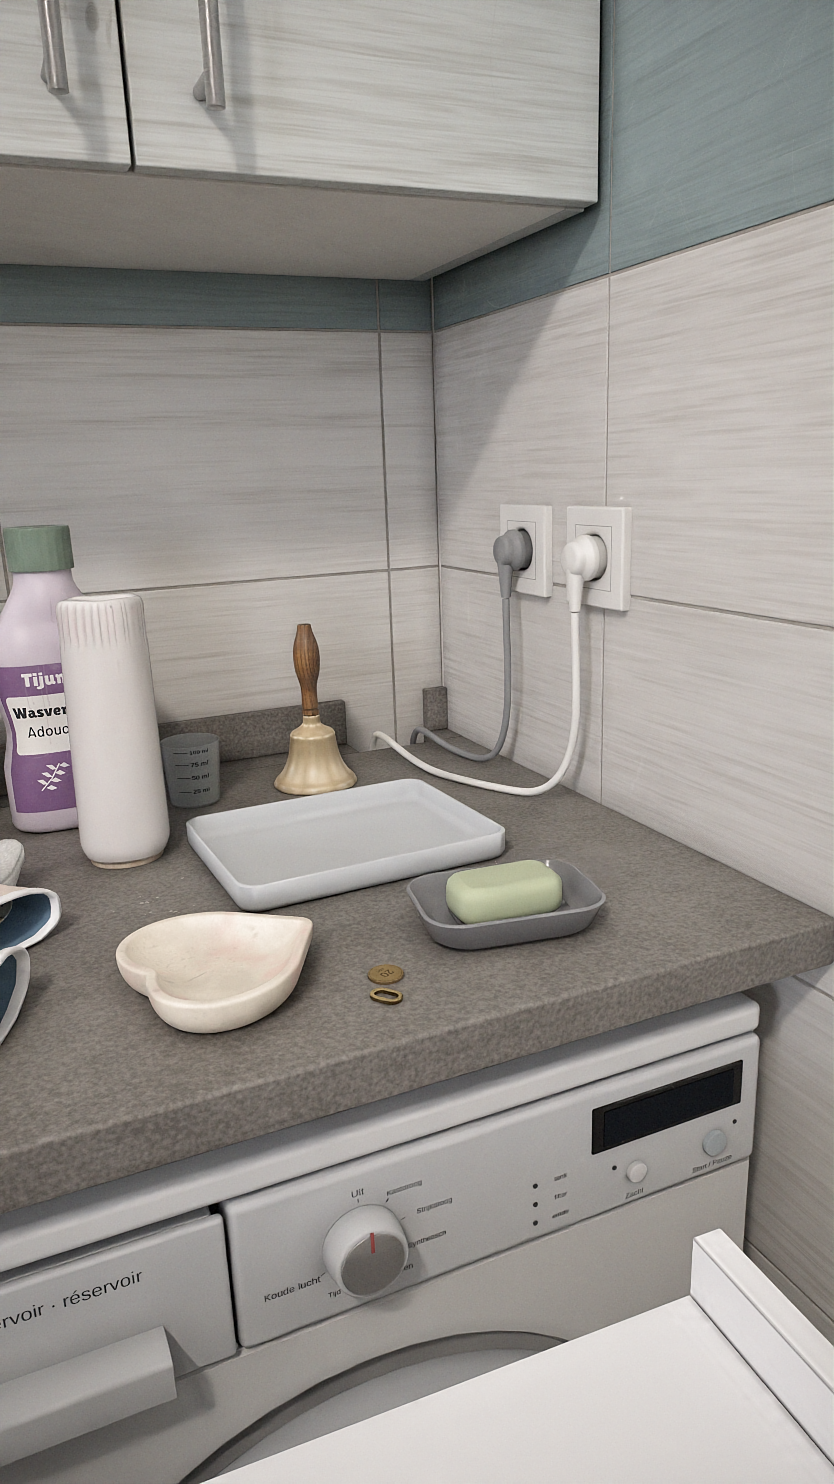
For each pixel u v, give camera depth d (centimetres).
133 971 57.6
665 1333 34.4
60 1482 53.7
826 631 63.3
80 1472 54.0
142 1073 51.6
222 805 93.1
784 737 67.9
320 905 70.7
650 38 70.1
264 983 57.9
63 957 64.5
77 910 71.5
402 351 105.8
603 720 87.6
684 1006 61.7
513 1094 60.1
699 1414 31.4
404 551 111.2
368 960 62.5
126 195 69.2
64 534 83.4
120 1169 48.5
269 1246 55.1
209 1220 53.4
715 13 64.3
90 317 92.9
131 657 76.3
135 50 61.8
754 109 62.5
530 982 59.1
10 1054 53.7
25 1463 52.5
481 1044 55.9
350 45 66.8
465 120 71.1
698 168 67.6
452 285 101.3
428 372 107.5
